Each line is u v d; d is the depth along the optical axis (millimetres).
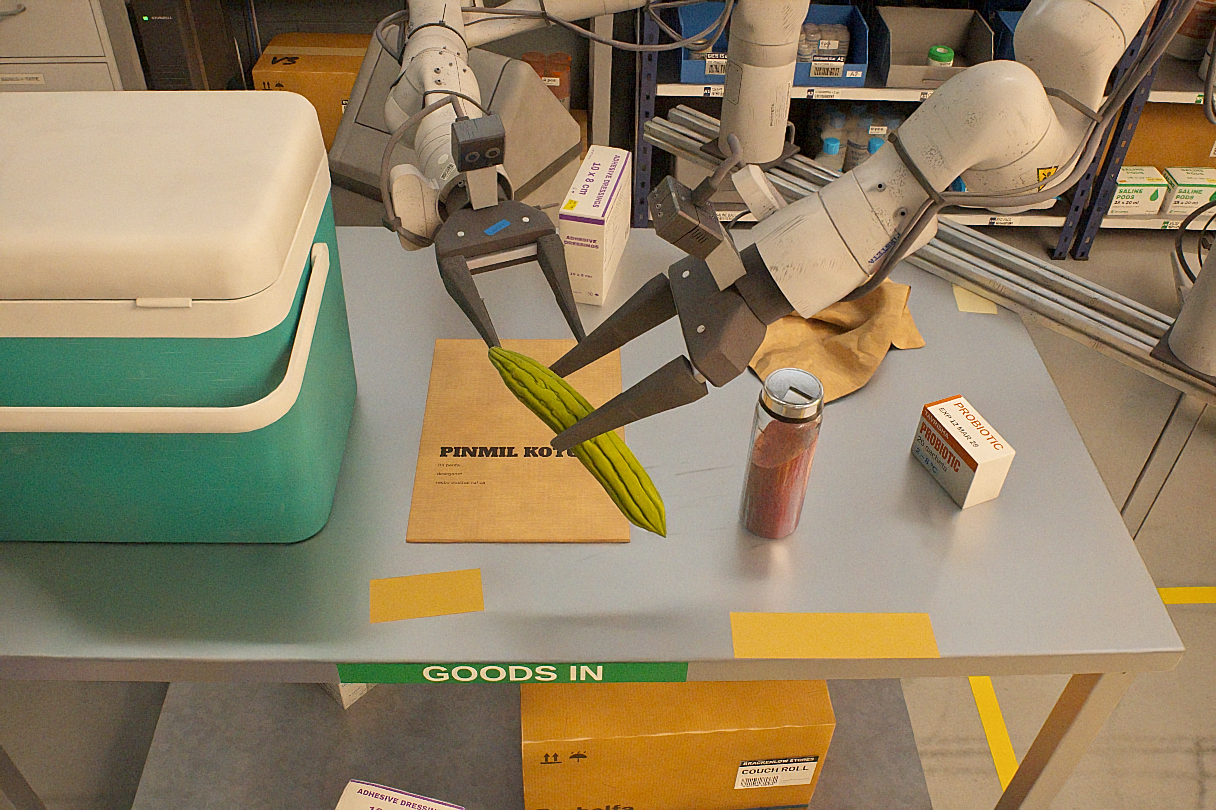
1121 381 2560
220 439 885
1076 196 2808
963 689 1901
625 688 1355
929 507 1042
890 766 1540
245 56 2977
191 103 911
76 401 850
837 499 1046
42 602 923
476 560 976
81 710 1810
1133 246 3014
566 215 1194
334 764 1517
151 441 884
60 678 899
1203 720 1859
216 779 1491
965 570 983
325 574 958
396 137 924
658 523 790
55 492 925
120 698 1832
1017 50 697
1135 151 2931
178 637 902
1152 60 635
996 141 639
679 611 940
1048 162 663
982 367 1206
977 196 654
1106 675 973
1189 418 2467
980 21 2639
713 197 2827
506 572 967
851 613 943
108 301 783
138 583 943
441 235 921
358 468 1058
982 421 1041
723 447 1096
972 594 963
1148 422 2452
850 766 1539
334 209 3025
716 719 1327
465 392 1140
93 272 765
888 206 679
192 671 895
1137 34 2533
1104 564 993
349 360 1091
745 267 726
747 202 751
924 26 2703
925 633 928
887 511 1036
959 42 2734
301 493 946
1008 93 634
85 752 1751
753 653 909
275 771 1505
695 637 920
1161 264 2950
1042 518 1035
